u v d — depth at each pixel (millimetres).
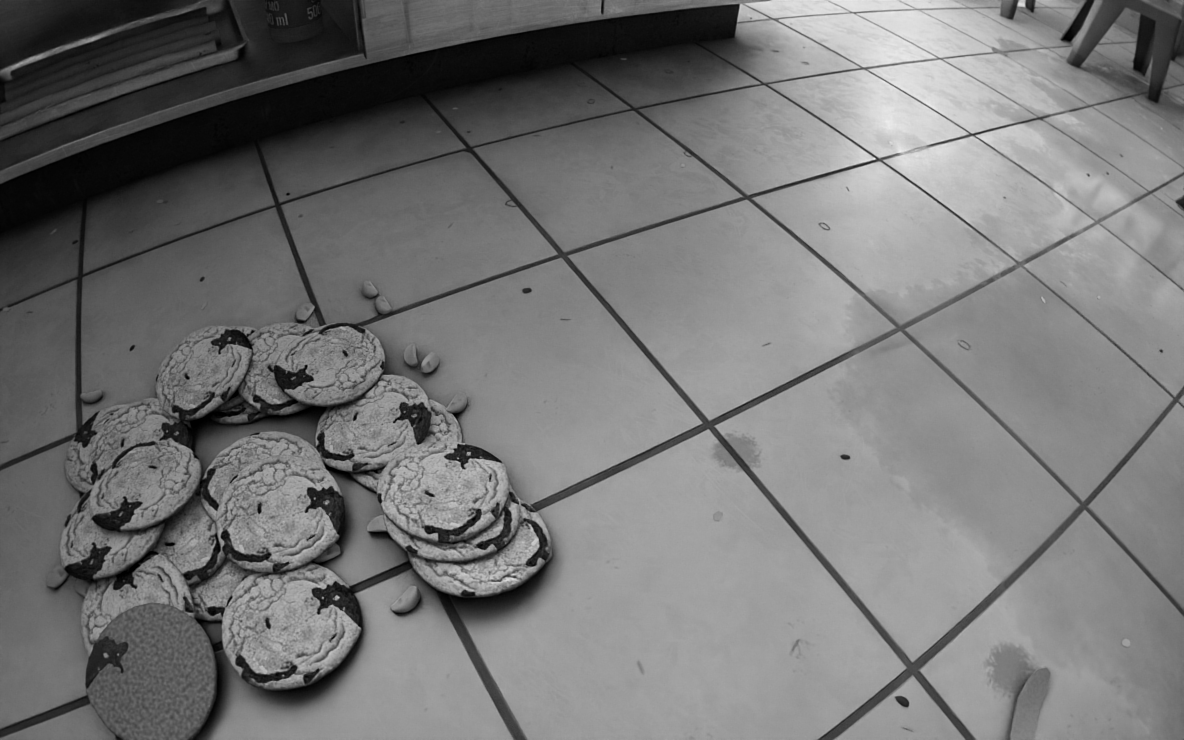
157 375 643
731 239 893
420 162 984
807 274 855
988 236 957
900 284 857
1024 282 886
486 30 1047
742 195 970
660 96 1172
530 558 549
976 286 871
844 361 754
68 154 805
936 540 602
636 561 577
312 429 647
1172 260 982
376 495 603
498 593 525
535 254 846
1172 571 576
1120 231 1022
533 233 875
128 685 434
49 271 786
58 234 842
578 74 1218
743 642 531
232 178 943
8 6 952
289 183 935
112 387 661
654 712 489
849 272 865
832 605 556
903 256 899
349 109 1079
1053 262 930
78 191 889
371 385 658
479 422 667
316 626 498
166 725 427
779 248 887
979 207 1012
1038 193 1072
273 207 896
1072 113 1370
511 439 656
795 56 1368
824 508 622
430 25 990
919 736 477
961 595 563
